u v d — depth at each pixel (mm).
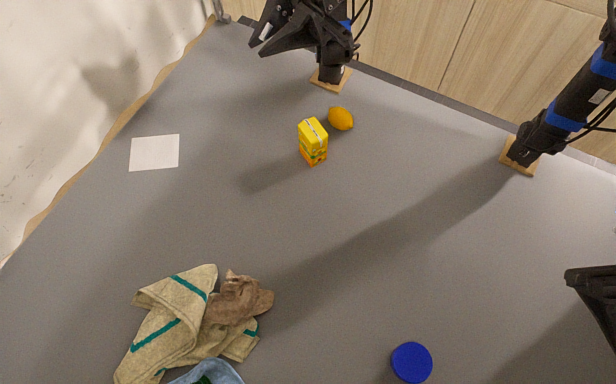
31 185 795
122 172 886
